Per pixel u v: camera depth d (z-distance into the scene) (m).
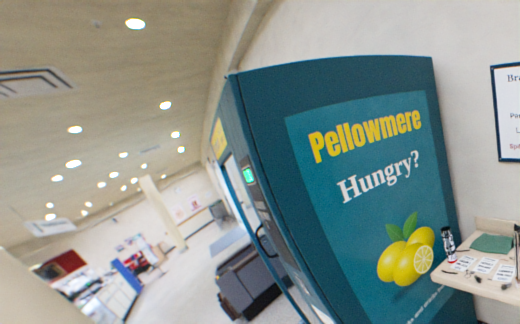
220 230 6.120
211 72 1.604
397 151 0.839
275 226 0.536
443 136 1.045
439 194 1.124
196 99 1.972
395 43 0.871
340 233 0.711
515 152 0.986
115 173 1.960
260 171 0.434
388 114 0.750
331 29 0.907
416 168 0.951
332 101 0.551
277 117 0.427
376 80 0.654
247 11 0.827
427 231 1.108
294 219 0.558
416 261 1.082
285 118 0.447
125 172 2.268
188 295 2.749
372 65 0.616
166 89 1.237
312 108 0.506
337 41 0.952
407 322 1.100
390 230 0.907
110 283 2.034
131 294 2.691
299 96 0.457
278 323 2.129
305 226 0.595
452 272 1.033
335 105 0.565
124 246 3.970
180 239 5.072
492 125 0.965
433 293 1.245
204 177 7.123
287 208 0.532
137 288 3.067
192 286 3.015
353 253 0.773
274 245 0.677
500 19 0.668
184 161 5.048
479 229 1.311
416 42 0.839
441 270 1.044
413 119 0.860
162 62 0.861
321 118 0.542
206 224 7.785
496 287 0.941
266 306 2.357
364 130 0.687
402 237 0.974
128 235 4.090
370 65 0.610
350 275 0.778
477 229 1.317
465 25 0.726
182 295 2.773
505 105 0.880
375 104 0.688
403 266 1.013
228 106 0.341
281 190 0.503
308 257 0.622
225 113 0.372
